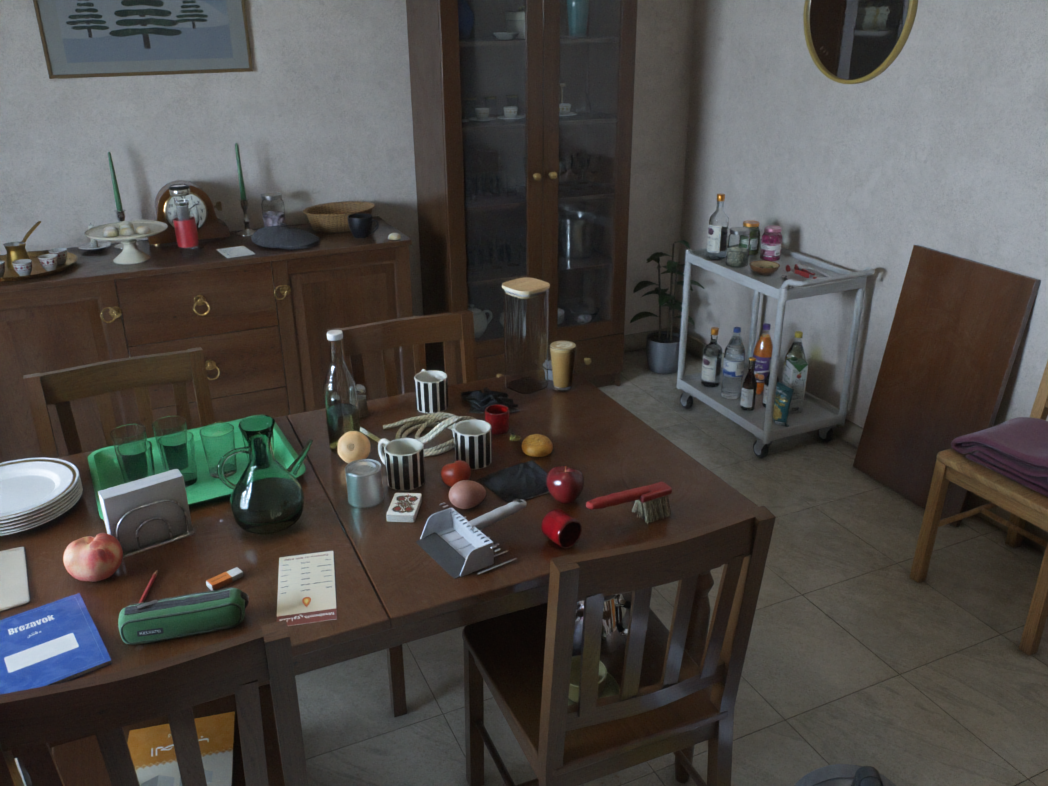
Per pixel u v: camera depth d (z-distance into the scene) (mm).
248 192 3662
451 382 2564
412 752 2227
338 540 1736
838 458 3634
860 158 3447
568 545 1706
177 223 3255
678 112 4376
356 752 2229
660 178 4469
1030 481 2502
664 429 3891
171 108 3431
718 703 1725
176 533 1745
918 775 2150
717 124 4208
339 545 1720
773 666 2505
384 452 1900
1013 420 2745
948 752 2215
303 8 3500
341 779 2152
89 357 3184
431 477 1963
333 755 2220
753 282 3434
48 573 1642
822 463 3596
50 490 1843
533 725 1697
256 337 3412
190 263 3219
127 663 1416
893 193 3331
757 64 3885
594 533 1752
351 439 1992
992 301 2981
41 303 3054
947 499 3171
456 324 2506
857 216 3512
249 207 3685
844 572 2913
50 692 1135
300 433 2168
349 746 2247
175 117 3448
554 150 3716
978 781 2132
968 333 3068
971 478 2622
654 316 4765
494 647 1903
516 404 2299
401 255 3539
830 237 3666
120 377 2200
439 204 3693
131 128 3398
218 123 3520
